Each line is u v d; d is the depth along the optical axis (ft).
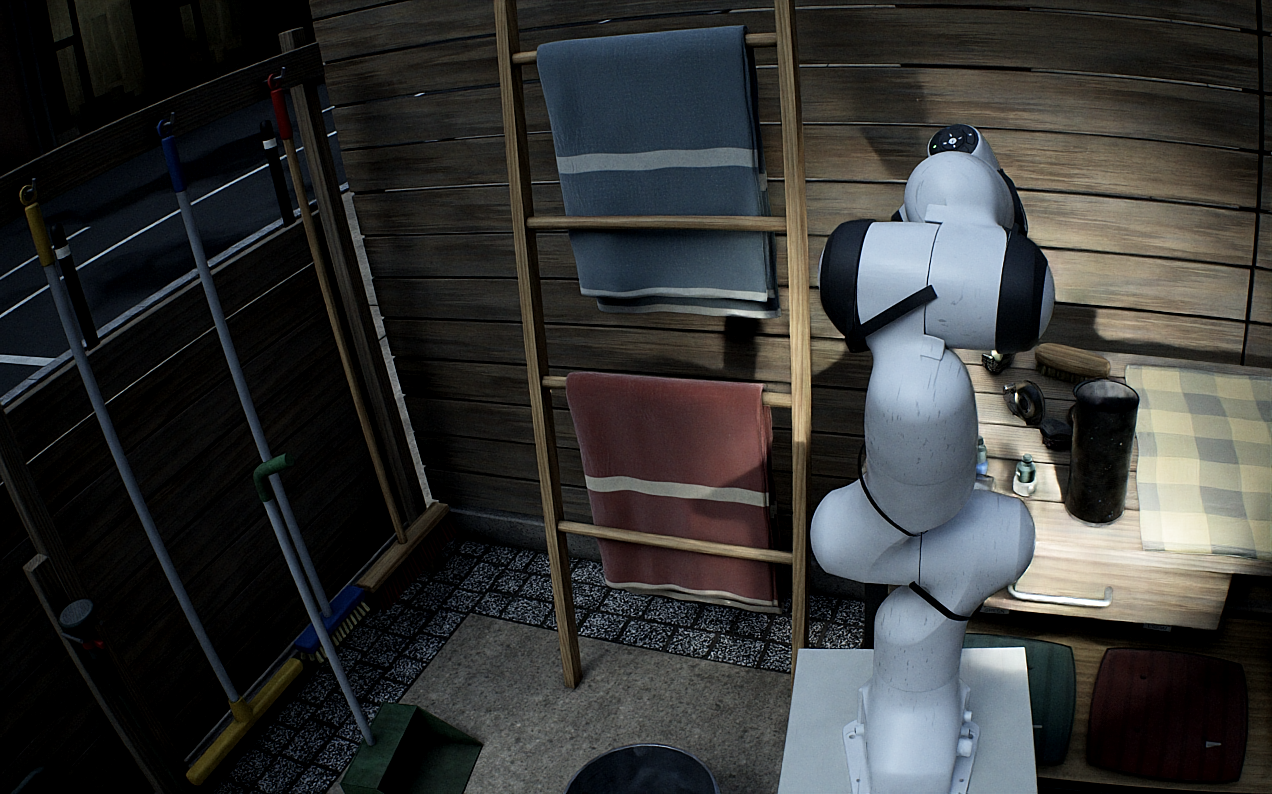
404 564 8.757
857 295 2.742
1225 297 5.794
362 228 8.675
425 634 8.936
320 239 8.311
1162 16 5.051
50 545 5.531
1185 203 5.652
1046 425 5.120
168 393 6.903
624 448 7.063
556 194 7.676
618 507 7.339
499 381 8.938
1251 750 5.156
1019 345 2.612
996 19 5.590
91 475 6.259
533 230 6.828
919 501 2.936
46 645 5.881
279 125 6.869
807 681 4.398
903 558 3.303
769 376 7.745
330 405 8.678
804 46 6.251
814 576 8.551
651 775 6.364
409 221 8.413
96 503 6.308
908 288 2.649
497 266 8.277
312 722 8.032
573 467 9.111
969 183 2.747
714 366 7.910
